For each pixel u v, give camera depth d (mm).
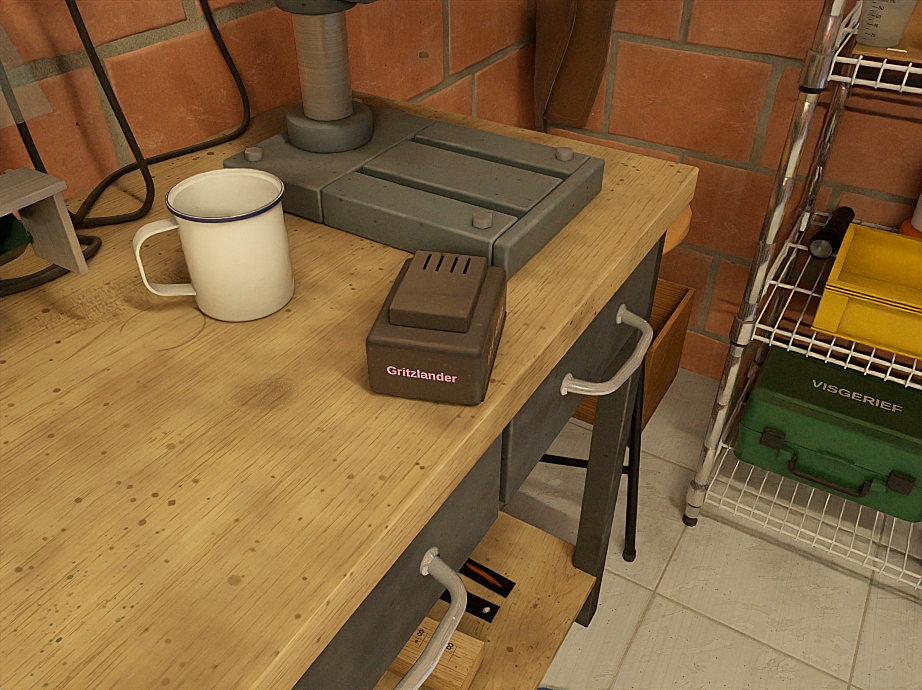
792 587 1332
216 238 531
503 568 1195
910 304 1031
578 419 1668
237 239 534
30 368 533
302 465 461
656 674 1204
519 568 1195
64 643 368
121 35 740
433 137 770
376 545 417
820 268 1513
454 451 472
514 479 641
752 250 1567
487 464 572
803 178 1443
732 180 1513
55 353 547
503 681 1049
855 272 1235
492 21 1323
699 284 1670
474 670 1034
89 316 583
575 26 1307
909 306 1034
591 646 1241
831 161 1400
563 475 1537
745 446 1403
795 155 992
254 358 543
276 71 926
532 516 1454
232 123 892
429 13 1158
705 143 1503
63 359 541
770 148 1444
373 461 463
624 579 1343
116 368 534
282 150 743
